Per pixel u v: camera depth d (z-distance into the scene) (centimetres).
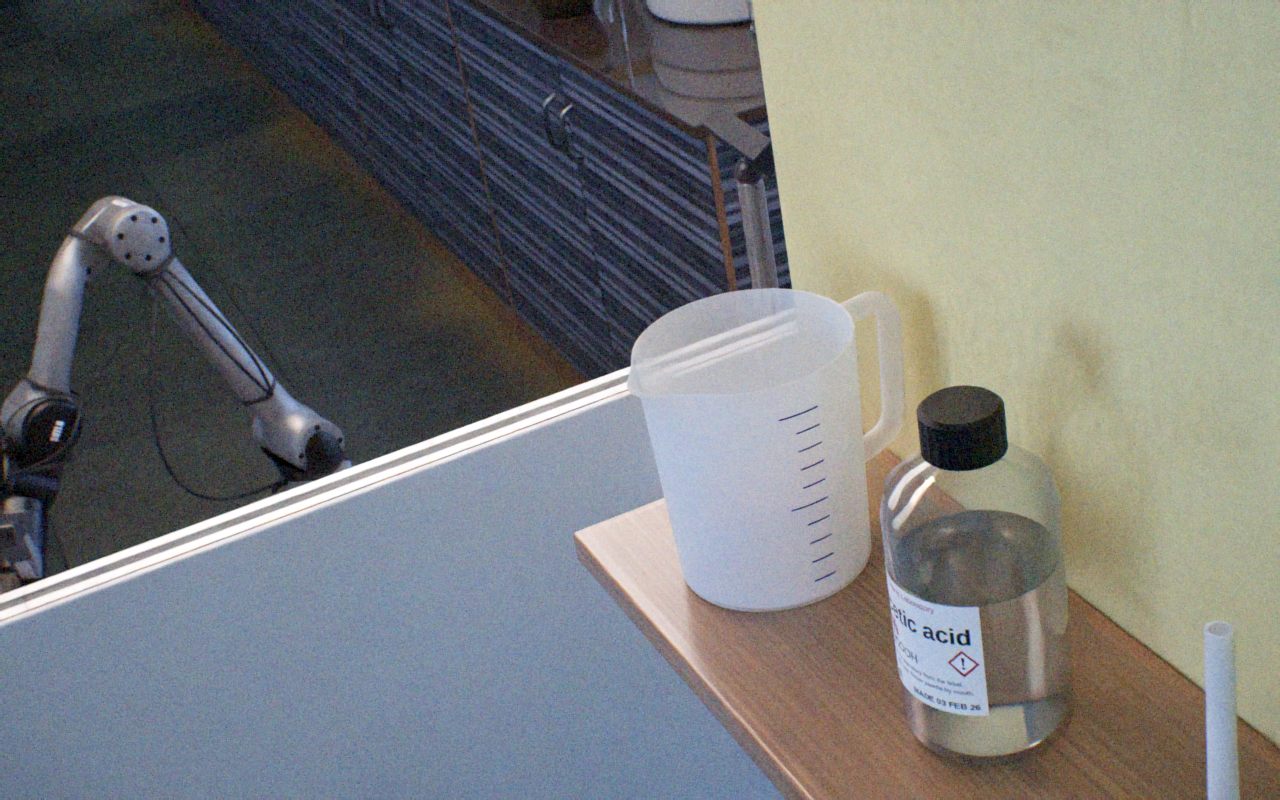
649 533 107.7
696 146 303.8
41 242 545.0
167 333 475.9
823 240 110.8
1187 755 85.0
